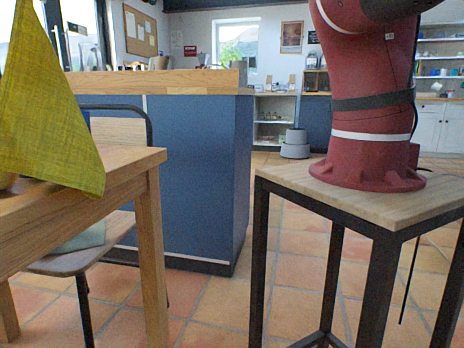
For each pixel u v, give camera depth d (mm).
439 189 484
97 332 1069
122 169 537
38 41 334
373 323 413
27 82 330
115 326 1094
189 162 1262
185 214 1341
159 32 4576
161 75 1186
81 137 380
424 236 1796
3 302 984
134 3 3848
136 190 640
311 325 1101
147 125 965
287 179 539
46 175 357
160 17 4572
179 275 1403
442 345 596
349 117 500
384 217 376
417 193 464
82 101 1317
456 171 3321
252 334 738
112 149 692
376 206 410
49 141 353
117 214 1009
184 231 1369
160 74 1186
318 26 469
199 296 1261
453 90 3906
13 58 317
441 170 3362
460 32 3852
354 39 456
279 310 1177
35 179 429
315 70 4236
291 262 1513
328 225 1943
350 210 421
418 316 1147
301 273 1421
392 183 474
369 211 395
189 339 1037
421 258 1554
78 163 376
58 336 1049
